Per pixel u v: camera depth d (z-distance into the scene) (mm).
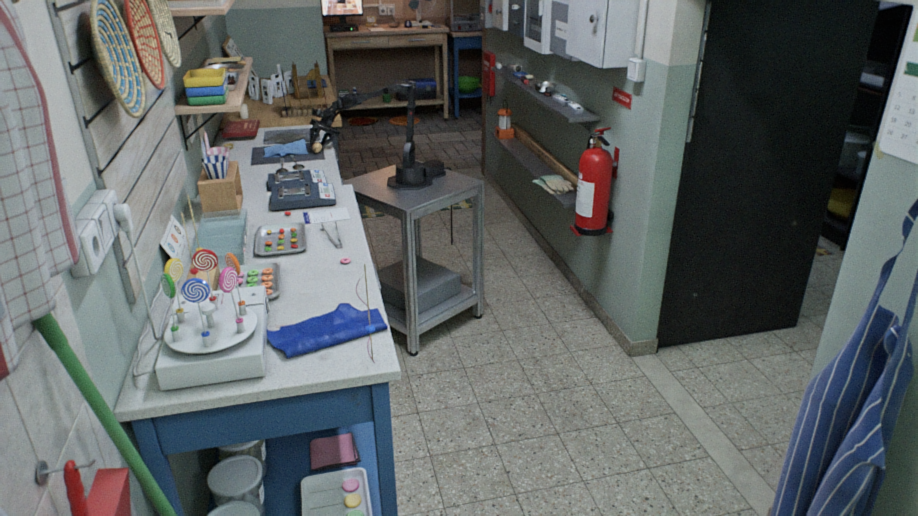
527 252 3985
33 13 1148
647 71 2579
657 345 3019
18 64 802
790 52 2557
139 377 1414
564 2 3123
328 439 2236
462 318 3316
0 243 740
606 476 2358
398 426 2600
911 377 1525
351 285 1772
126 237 1481
